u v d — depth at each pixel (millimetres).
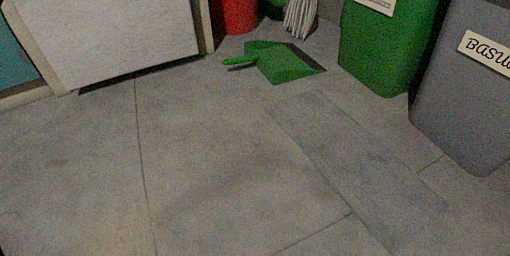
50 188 477
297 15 931
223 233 419
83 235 404
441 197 447
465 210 427
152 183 495
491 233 387
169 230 421
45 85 713
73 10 553
